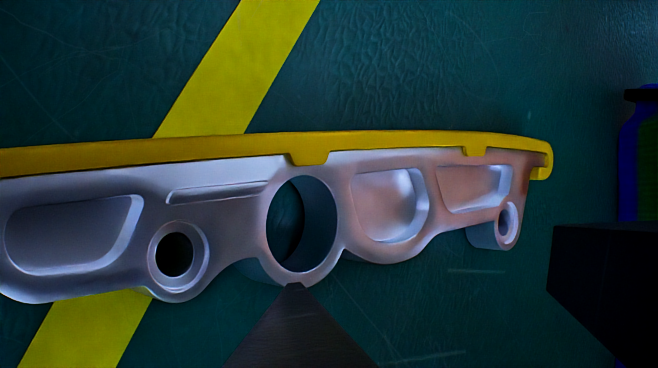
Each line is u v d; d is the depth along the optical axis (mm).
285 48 103
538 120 165
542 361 164
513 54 157
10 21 73
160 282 78
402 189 114
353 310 113
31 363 72
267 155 89
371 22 119
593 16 199
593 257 77
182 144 78
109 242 75
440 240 132
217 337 92
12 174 63
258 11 100
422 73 130
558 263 83
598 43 200
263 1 100
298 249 102
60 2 77
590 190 189
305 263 98
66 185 68
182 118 89
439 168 122
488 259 145
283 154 91
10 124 72
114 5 83
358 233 102
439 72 134
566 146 178
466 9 143
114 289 73
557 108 174
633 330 72
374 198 109
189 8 91
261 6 100
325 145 95
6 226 66
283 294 67
